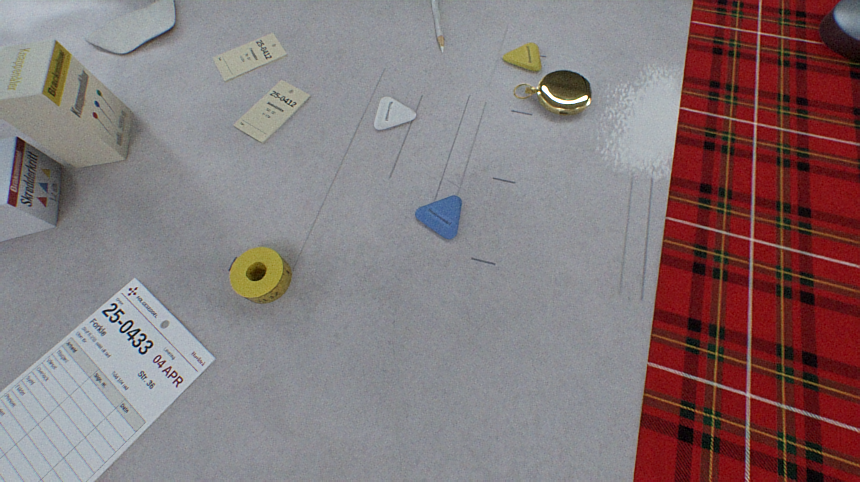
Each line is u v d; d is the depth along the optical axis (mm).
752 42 446
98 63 465
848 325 319
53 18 499
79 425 306
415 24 477
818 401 297
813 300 327
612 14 474
